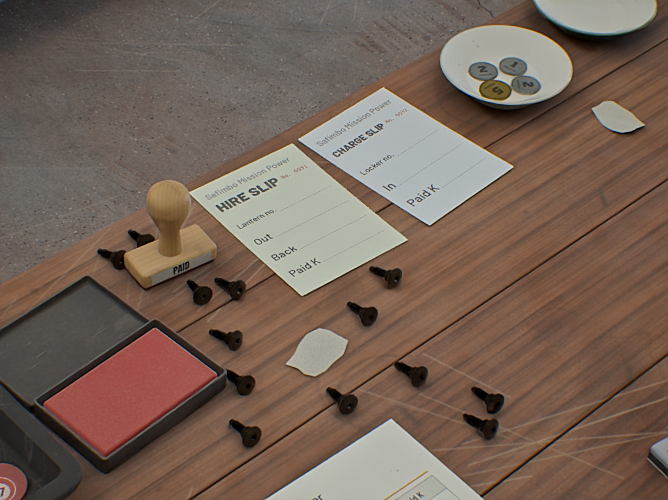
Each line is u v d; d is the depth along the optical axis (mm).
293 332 1147
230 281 1182
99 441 1049
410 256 1208
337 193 1256
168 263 1168
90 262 1191
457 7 3070
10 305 1155
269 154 1286
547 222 1242
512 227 1236
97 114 2793
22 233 2567
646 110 1349
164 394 1081
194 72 2890
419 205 1249
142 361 1102
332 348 1133
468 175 1277
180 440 1071
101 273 1183
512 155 1299
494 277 1195
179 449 1065
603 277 1200
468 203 1254
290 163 1280
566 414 1100
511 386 1117
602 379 1125
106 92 2838
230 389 1105
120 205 2624
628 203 1262
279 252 1205
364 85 2882
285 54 2939
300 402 1099
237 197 1248
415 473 1044
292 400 1100
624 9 1441
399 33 3001
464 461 1067
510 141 1312
